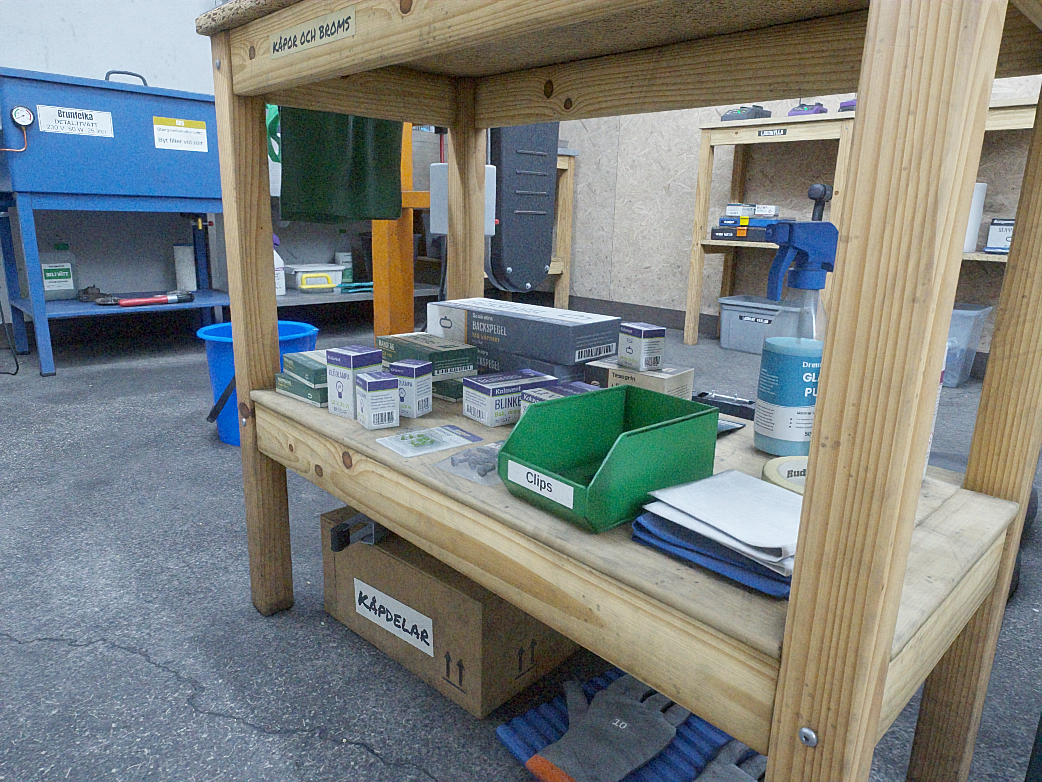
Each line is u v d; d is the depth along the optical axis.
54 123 2.130
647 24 0.726
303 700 0.812
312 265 3.245
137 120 2.283
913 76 0.304
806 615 0.379
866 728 0.385
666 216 3.512
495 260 1.448
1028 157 0.564
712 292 3.388
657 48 0.812
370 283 3.086
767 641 0.399
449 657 0.805
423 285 3.408
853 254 0.333
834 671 0.372
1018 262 0.578
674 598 0.443
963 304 2.628
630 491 0.534
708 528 0.474
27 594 1.013
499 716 0.796
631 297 3.745
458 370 0.886
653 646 0.468
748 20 0.701
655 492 0.524
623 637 0.487
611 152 3.698
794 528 0.472
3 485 1.394
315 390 0.825
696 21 0.710
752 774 0.692
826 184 2.924
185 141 2.394
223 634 0.932
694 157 3.350
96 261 2.799
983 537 0.533
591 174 3.817
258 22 0.739
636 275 3.699
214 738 0.751
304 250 3.404
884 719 0.431
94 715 0.779
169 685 0.831
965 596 0.537
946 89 0.296
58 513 1.277
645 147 3.541
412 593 0.837
